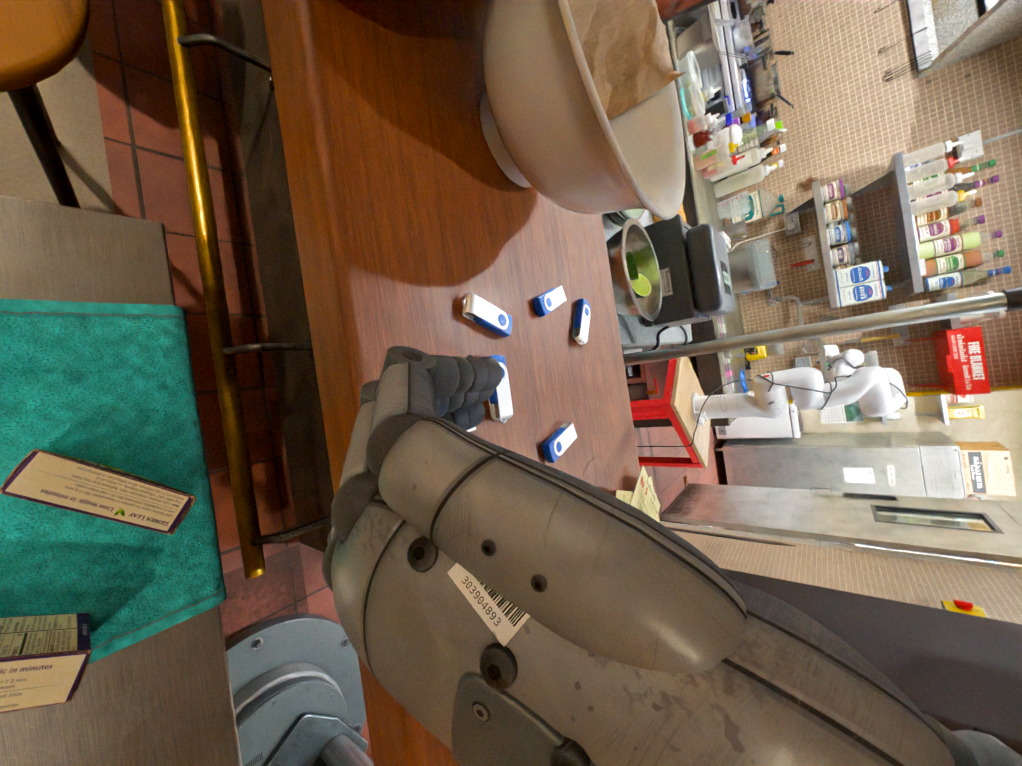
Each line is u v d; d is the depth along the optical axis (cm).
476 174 32.5
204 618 32.4
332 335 23.3
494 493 6.2
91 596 27.5
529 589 5.7
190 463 32.5
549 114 25.1
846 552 226.6
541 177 29.7
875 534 233.0
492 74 26.8
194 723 31.1
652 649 5.1
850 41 203.3
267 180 96.6
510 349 33.3
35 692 20.8
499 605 6.1
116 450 29.3
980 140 176.1
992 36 167.5
